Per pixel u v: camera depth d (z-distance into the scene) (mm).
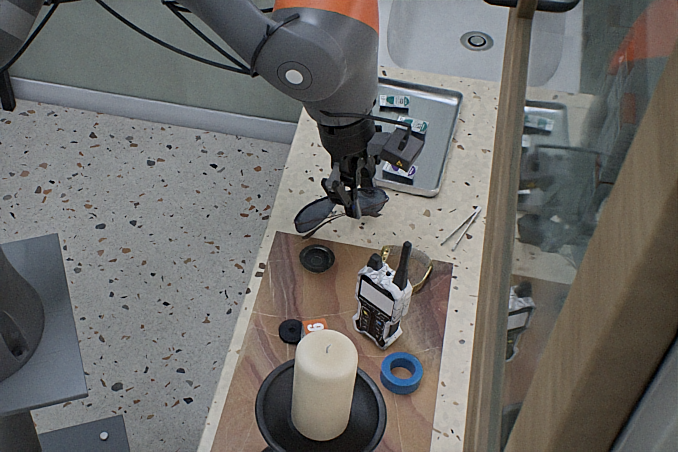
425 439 1147
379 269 1162
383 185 1423
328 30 1086
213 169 2720
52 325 1478
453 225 1379
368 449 938
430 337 1246
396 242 1358
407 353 1204
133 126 2846
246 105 2728
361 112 1203
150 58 2690
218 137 2810
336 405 913
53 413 2192
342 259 1336
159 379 2249
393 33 1884
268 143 2791
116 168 2727
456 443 1145
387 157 1229
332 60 1085
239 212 2607
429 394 1188
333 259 1317
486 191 1424
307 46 1079
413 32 1970
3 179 2701
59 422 2176
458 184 1434
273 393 988
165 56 2671
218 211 2610
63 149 2782
